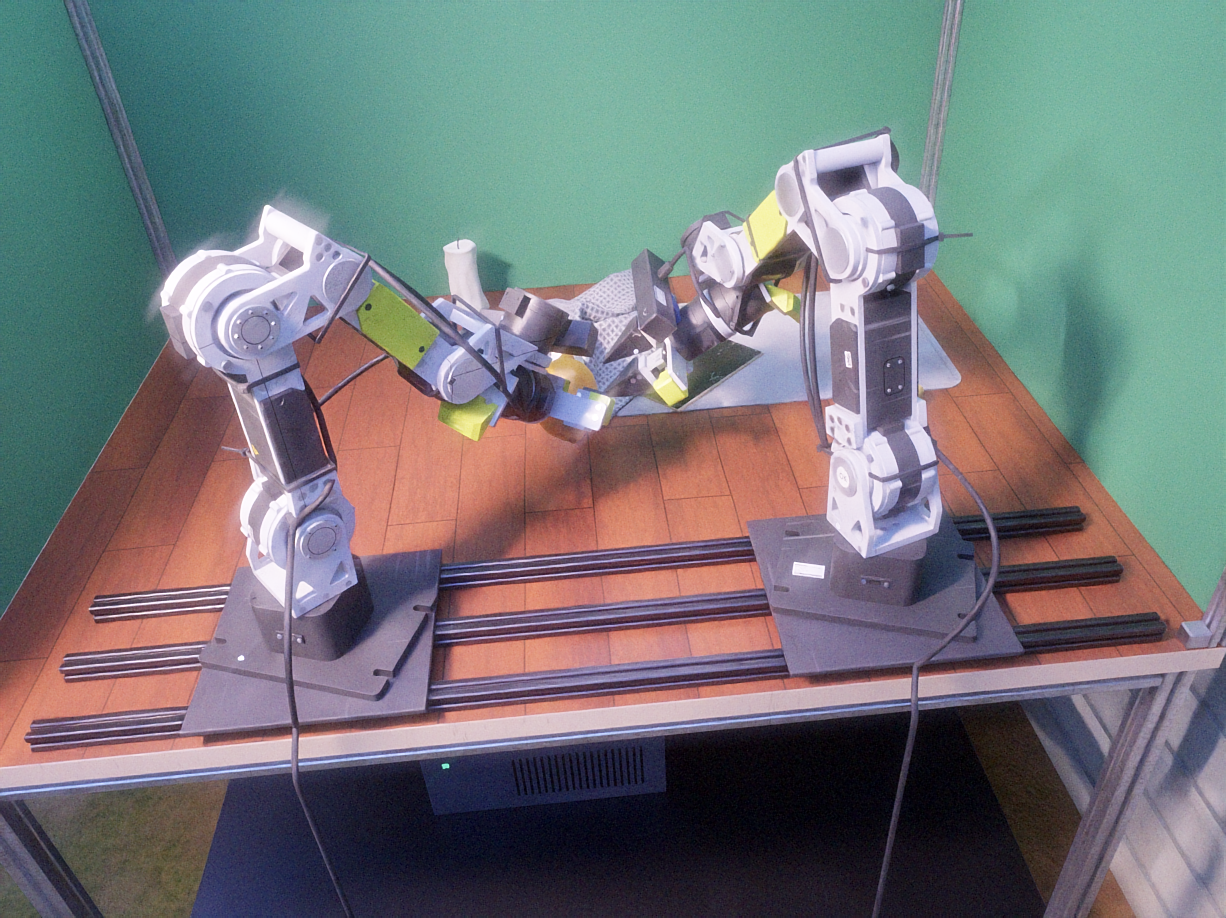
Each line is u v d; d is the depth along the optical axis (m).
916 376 0.814
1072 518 0.984
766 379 1.257
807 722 1.517
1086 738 1.578
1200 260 0.859
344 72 1.300
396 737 0.843
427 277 1.483
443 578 0.960
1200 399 0.876
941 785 1.416
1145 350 0.954
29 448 1.045
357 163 1.373
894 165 0.791
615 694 0.852
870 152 0.776
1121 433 1.009
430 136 1.359
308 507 0.779
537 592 0.963
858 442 0.812
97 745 0.835
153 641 0.934
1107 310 1.015
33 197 1.097
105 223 1.264
